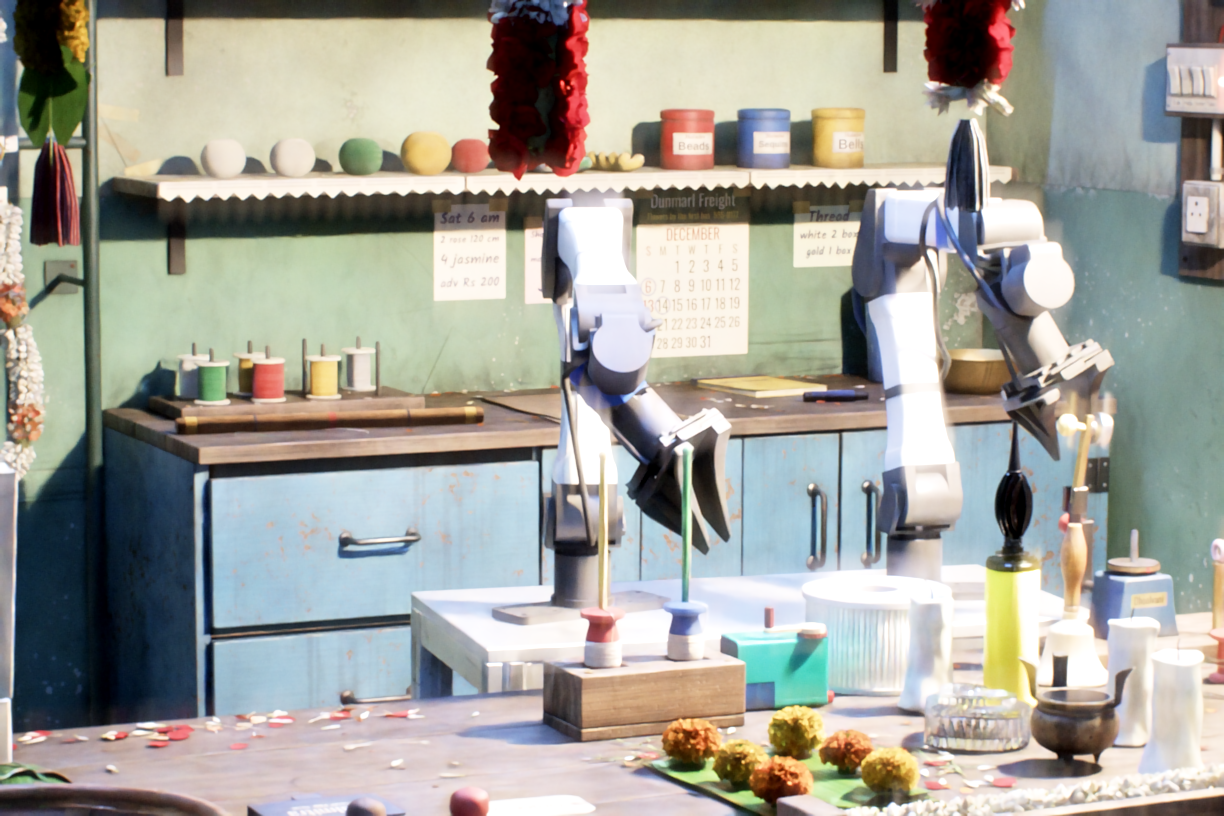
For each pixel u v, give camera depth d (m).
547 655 3.349
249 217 4.922
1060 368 3.363
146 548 4.677
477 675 3.380
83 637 4.883
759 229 5.294
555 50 2.285
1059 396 3.359
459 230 5.069
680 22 5.192
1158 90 4.987
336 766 2.874
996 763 2.896
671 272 5.233
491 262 5.098
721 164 5.252
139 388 4.878
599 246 3.328
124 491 4.768
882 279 3.619
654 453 3.137
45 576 4.848
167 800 2.518
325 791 2.779
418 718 3.075
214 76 4.873
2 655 2.718
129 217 4.842
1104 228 5.142
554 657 3.351
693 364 5.270
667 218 5.220
